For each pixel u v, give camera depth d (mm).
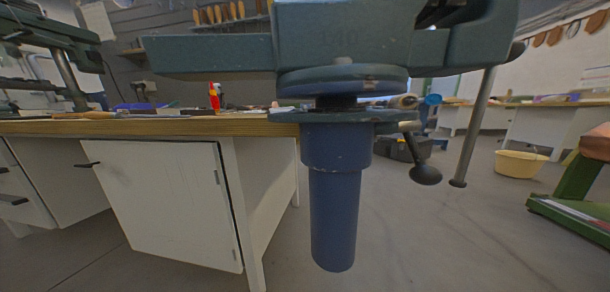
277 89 180
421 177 195
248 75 186
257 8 800
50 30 862
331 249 233
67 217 744
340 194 203
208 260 519
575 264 662
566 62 3077
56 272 688
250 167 472
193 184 426
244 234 475
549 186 1272
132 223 550
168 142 403
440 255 718
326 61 152
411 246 767
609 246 699
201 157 391
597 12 2673
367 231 866
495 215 962
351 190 205
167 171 433
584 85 2846
